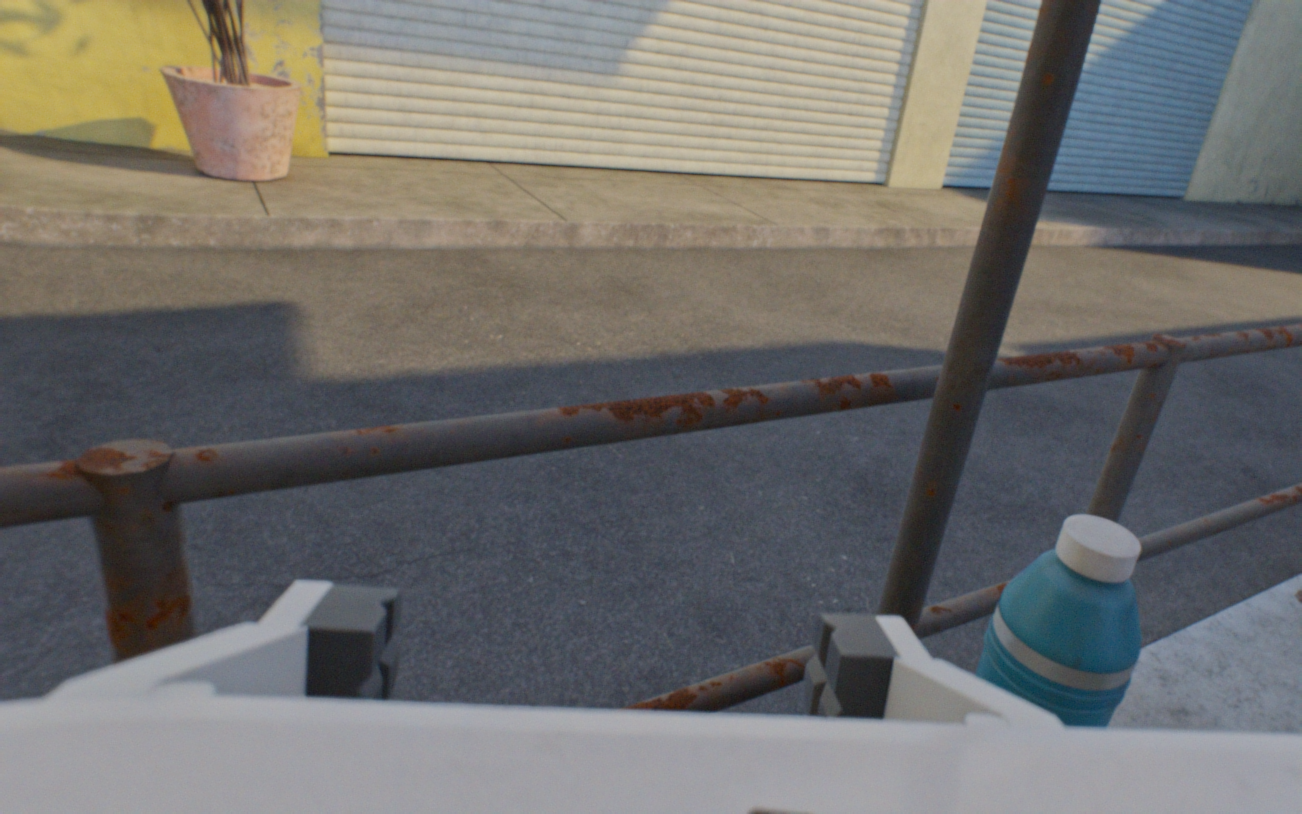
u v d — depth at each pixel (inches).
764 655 67.00
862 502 91.25
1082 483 104.39
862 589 77.01
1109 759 3.63
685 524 81.83
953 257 206.05
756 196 208.02
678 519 82.42
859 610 74.16
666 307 138.62
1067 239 239.94
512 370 107.06
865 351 135.14
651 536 79.12
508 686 59.94
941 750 3.51
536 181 182.01
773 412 32.72
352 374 98.97
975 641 72.98
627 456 92.00
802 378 120.50
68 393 85.30
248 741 2.95
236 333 103.67
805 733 3.51
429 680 59.25
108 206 121.91
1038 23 27.71
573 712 3.47
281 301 114.75
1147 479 108.50
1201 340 49.68
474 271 138.78
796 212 198.70
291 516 73.23
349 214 137.91
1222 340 50.82
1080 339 160.16
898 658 5.07
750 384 115.46
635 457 92.08
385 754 2.99
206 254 125.92
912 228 205.37
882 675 5.10
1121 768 3.57
